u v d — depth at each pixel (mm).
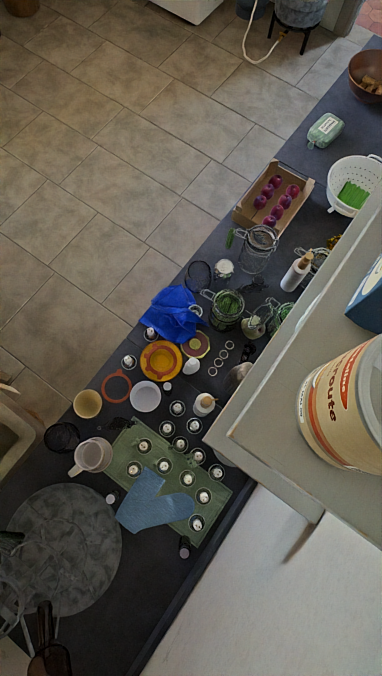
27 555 1023
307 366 341
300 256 1325
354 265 374
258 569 671
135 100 2661
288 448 319
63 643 965
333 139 1458
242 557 782
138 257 2276
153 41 2846
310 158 1459
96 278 2227
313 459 316
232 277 1295
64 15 2917
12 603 773
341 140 1489
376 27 2935
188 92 2693
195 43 2847
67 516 1054
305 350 346
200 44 2845
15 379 2033
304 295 690
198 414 1103
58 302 2176
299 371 340
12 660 918
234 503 1057
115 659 956
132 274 2239
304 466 314
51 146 2522
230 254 1323
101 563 1020
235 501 1061
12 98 2647
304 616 460
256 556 718
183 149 2534
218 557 933
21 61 2758
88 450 1104
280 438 321
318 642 408
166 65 2771
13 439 1284
